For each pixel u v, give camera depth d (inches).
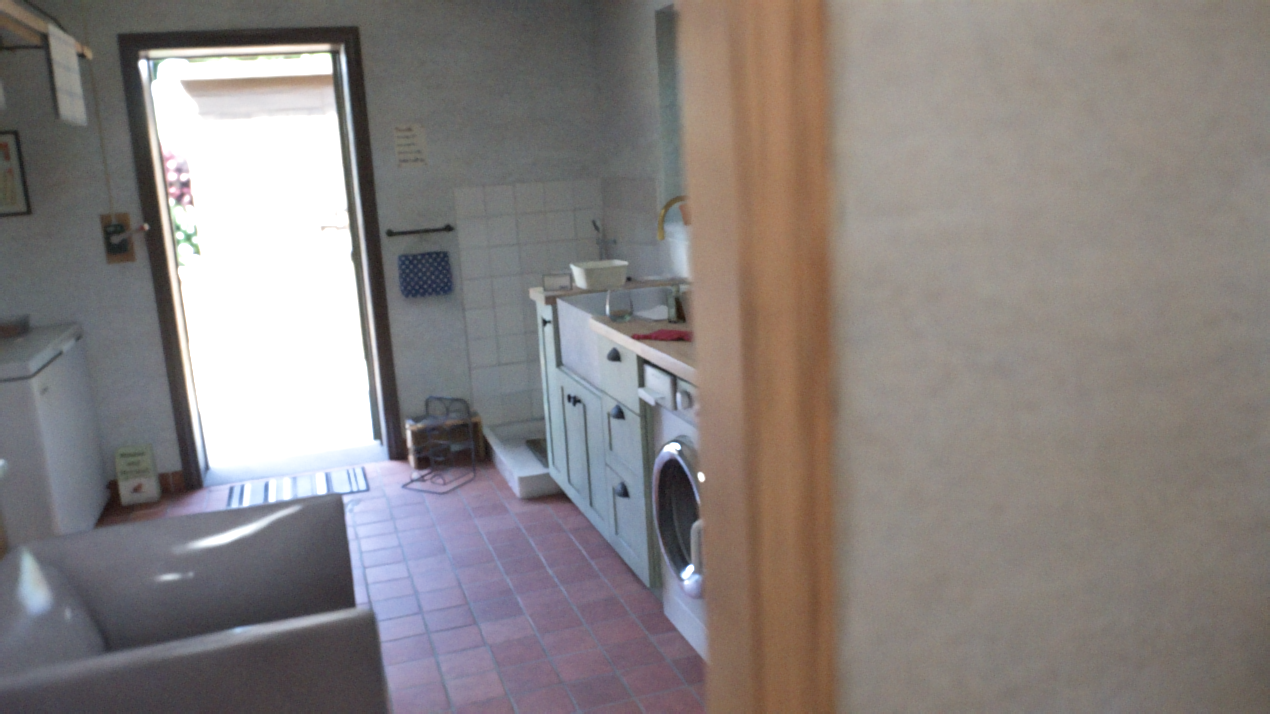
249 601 82.39
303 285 285.27
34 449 137.14
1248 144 39.73
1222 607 44.28
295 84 274.67
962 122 35.03
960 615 39.15
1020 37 35.19
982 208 35.97
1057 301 37.88
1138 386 40.07
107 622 77.92
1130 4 36.53
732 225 33.48
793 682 36.25
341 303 289.71
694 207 36.42
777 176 32.42
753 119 31.92
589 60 192.83
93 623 75.91
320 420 227.97
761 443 34.24
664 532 113.63
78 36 163.54
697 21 34.11
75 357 163.01
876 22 33.22
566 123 193.63
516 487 168.26
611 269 154.88
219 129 270.37
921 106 34.37
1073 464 39.66
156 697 60.19
